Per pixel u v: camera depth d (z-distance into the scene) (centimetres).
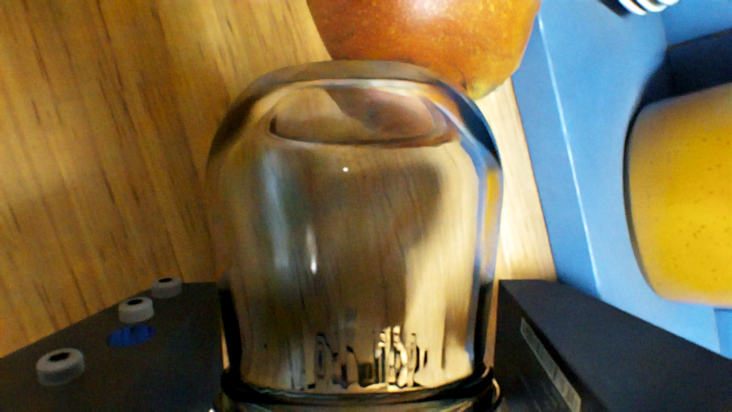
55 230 10.5
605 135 25.9
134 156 11.8
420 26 13.6
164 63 12.5
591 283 24.0
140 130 11.9
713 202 23.2
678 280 26.0
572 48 24.0
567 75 23.3
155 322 8.7
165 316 9.0
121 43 11.8
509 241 22.7
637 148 26.6
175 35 12.7
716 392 6.5
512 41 15.1
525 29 15.2
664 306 30.3
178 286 10.1
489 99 22.6
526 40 15.7
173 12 12.7
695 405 6.2
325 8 14.7
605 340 8.0
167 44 12.5
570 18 24.2
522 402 9.4
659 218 25.2
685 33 34.4
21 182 10.2
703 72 34.3
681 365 7.2
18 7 10.3
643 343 7.9
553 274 25.3
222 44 13.6
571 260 24.4
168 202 12.3
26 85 10.3
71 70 11.0
